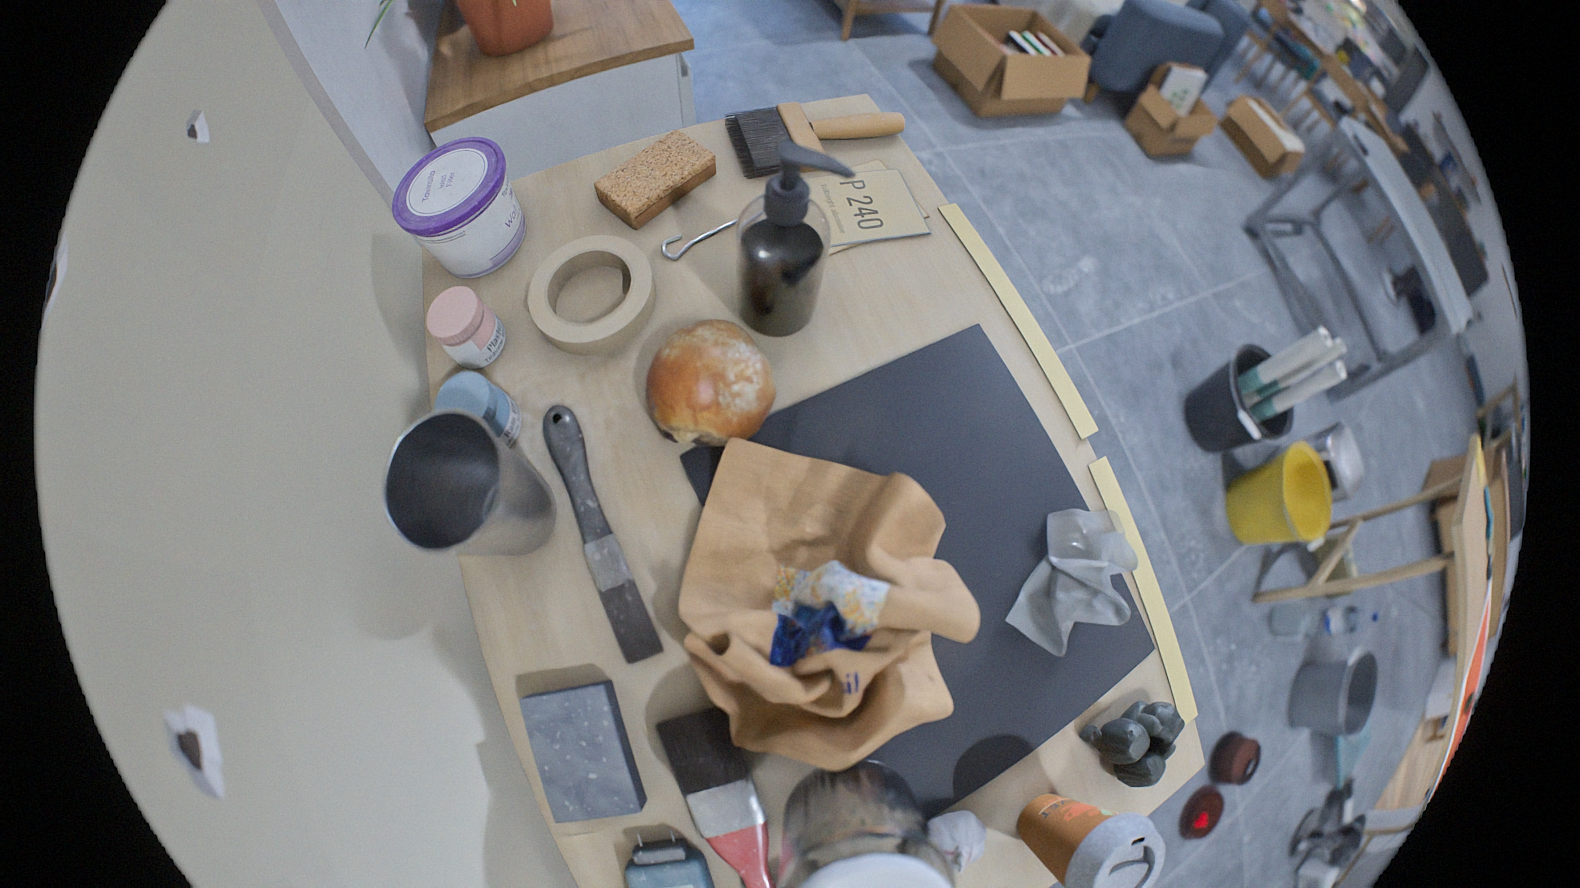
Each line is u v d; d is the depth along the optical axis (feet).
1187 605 3.691
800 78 5.435
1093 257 4.836
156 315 0.403
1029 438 1.388
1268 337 4.792
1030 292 4.596
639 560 1.234
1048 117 5.615
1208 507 4.006
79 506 0.191
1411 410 4.860
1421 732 2.851
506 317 1.426
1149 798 1.062
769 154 1.601
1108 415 4.232
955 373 1.437
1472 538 1.279
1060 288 4.648
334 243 1.040
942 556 1.268
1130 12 4.221
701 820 0.993
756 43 5.667
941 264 1.577
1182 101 5.199
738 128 1.642
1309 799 2.903
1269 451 4.263
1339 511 4.096
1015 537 1.294
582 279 1.480
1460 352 6.163
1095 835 0.754
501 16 1.709
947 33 5.047
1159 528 3.913
